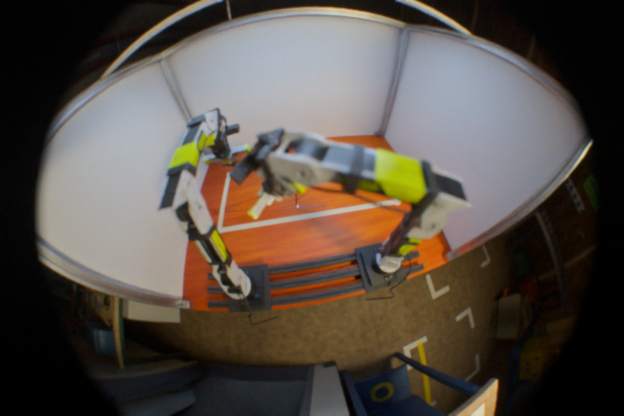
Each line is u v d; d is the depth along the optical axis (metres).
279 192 0.278
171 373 0.445
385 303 1.149
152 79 0.320
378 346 0.963
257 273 0.567
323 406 0.379
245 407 0.625
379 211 0.763
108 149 0.205
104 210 0.211
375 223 0.729
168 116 0.518
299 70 0.658
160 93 0.411
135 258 0.328
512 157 0.257
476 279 1.141
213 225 0.345
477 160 0.420
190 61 0.421
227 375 0.788
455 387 0.258
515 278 1.012
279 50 0.538
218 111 0.353
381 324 1.059
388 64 0.647
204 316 1.060
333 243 0.683
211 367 0.803
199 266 0.618
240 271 0.459
